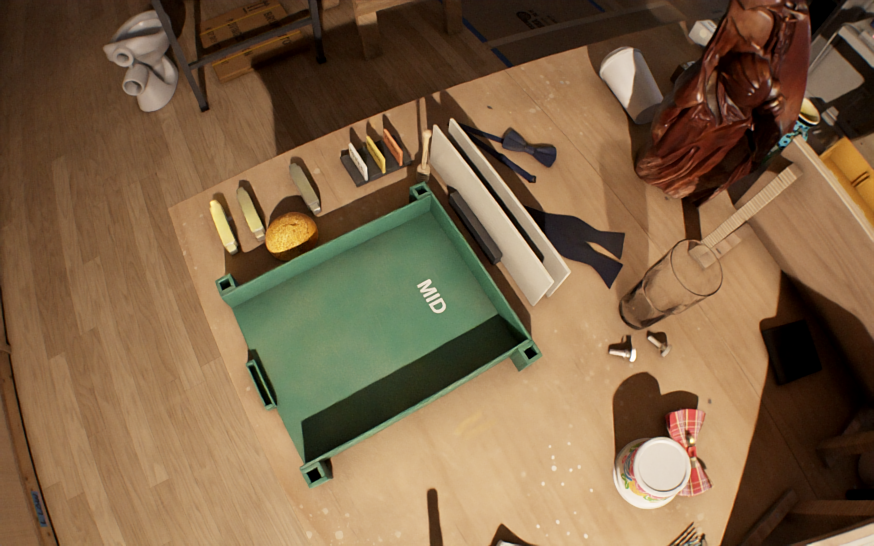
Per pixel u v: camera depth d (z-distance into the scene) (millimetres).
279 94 1860
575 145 726
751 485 523
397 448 534
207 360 1410
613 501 516
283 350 568
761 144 520
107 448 1273
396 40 2027
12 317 1414
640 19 2256
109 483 1231
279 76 1905
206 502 1240
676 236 669
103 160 1703
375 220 599
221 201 653
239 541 1204
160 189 1652
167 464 1273
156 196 1639
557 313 609
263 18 2021
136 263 1527
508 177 691
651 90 697
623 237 660
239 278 607
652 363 588
